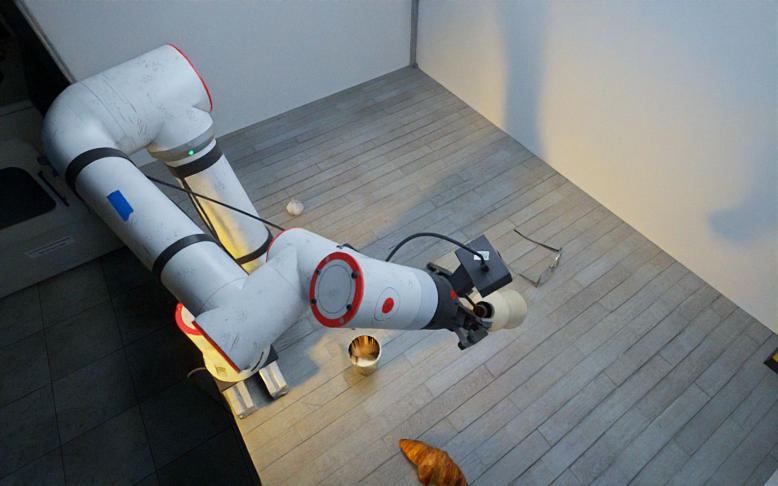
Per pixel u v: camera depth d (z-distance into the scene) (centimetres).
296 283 47.9
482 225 126.4
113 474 161.3
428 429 91.0
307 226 126.6
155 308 205.6
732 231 101.8
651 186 114.4
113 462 163.9
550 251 120.3
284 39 142.8
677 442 89.1
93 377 184.7
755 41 81.8
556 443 89.1
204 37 127.9
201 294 46.0
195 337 78.4
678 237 114.6
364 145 149.7
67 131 54.6
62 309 205.6
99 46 114.2
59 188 183.5
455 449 88.5
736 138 92.1
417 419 92.3
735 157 93.9
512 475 85.5
